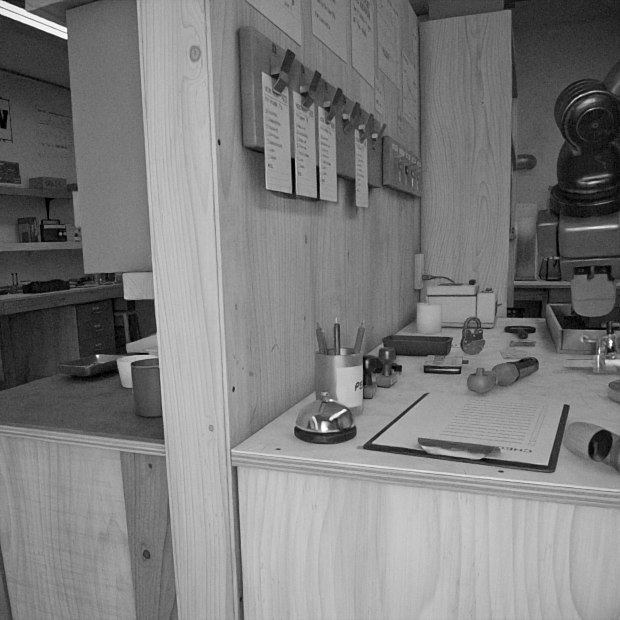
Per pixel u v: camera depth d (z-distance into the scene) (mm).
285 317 958
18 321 5348
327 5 1071
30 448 997
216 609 865
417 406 950
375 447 772
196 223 751
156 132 748
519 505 667
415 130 1929
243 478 814
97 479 948
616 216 493
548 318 1727
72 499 981
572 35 4198
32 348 5274
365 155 1273
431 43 1930
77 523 987
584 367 1197
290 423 906
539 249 562
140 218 836
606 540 634
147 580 936
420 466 707
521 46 4360
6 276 5190
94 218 868
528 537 670
